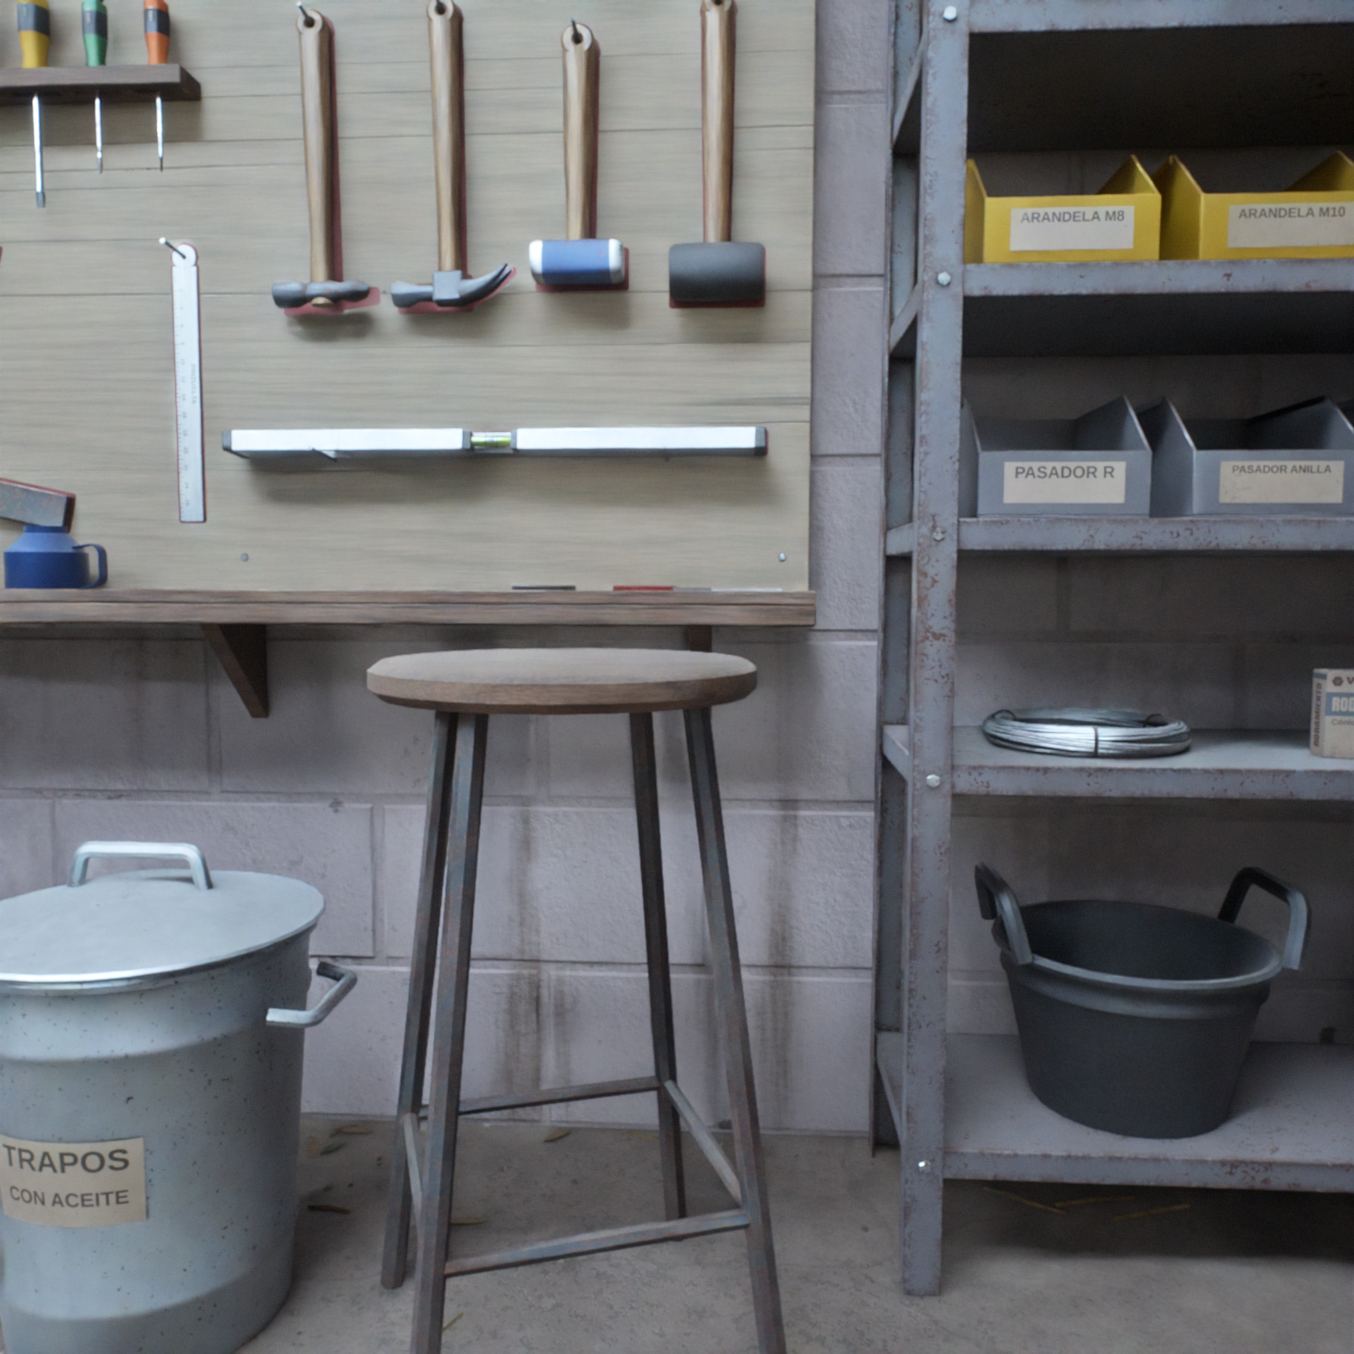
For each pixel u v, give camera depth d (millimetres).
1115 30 972
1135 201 993
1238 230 991
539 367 1284
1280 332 1137
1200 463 1009
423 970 1026
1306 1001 1319
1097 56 1020
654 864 1070
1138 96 1104
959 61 976
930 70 978
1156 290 984
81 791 1399
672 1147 1130
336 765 1373
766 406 1271
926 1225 1060
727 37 1216
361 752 1369
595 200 1265
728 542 1286
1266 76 1060
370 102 1272
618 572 1296
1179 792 1017
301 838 1382
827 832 1339
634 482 1287
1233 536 997
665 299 1269
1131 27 969
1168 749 1068
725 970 876
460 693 796
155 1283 931
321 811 1378
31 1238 918
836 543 1312
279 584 1323
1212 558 1286
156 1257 928
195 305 1301
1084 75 1059
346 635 1362
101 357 1315
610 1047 1378
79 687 1385
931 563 1011
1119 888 1323
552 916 1370
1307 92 1094
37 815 1401
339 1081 1404
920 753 1025
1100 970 1271
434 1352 810
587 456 1282
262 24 1273
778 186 1251
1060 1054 1103
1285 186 1250
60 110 1295
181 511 1321
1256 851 1309
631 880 1359
